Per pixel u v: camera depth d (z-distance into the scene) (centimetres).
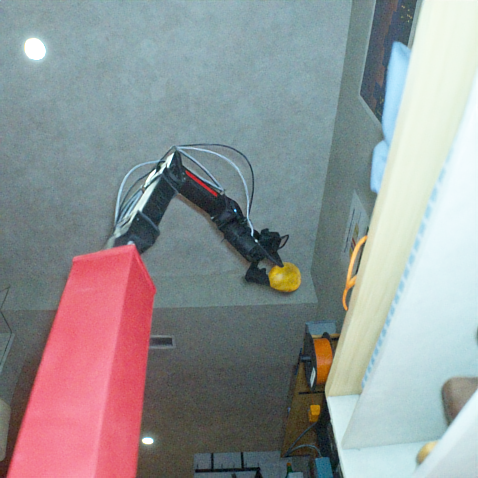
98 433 41.9
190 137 224.3
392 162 55.9
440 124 51.7
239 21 188.6
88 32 187.3
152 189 89.1
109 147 225.1
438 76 47.7
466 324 58.1
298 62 202.0
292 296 274.5
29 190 238.8
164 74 202.3
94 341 51.6
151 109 213.2
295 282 105.3
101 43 190.9
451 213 45.1
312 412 150.4
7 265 274.2
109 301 56.5
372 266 66.8
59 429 43.1
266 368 364.1
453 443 41.6
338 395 91.8
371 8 162.8
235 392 386.6
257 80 206.7
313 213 260.6
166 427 424.4
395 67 52.5
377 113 163.1
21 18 180.7
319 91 211.8
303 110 217.9
